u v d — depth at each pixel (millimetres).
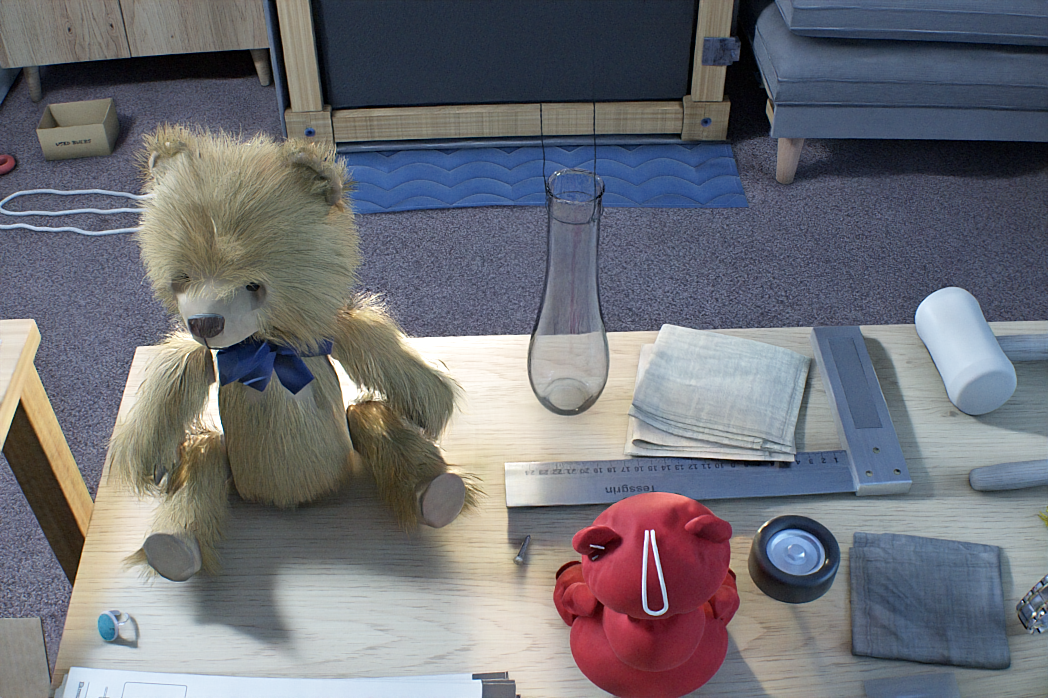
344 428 792
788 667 719
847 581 767
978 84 1968
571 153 2242
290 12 2014
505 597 762
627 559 614
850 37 1929
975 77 1964
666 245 2039
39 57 2302
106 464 844
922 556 775
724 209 2116
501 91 2182
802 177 2193
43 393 881
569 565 748
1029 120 2030
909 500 817
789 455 837
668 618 648
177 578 743
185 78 2484
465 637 739
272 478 781
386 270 1991
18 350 817
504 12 2061
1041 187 2185
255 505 803
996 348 856
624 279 1971
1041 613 705
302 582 769
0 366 805
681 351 916
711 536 614
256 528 802
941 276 1980
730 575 735
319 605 756
